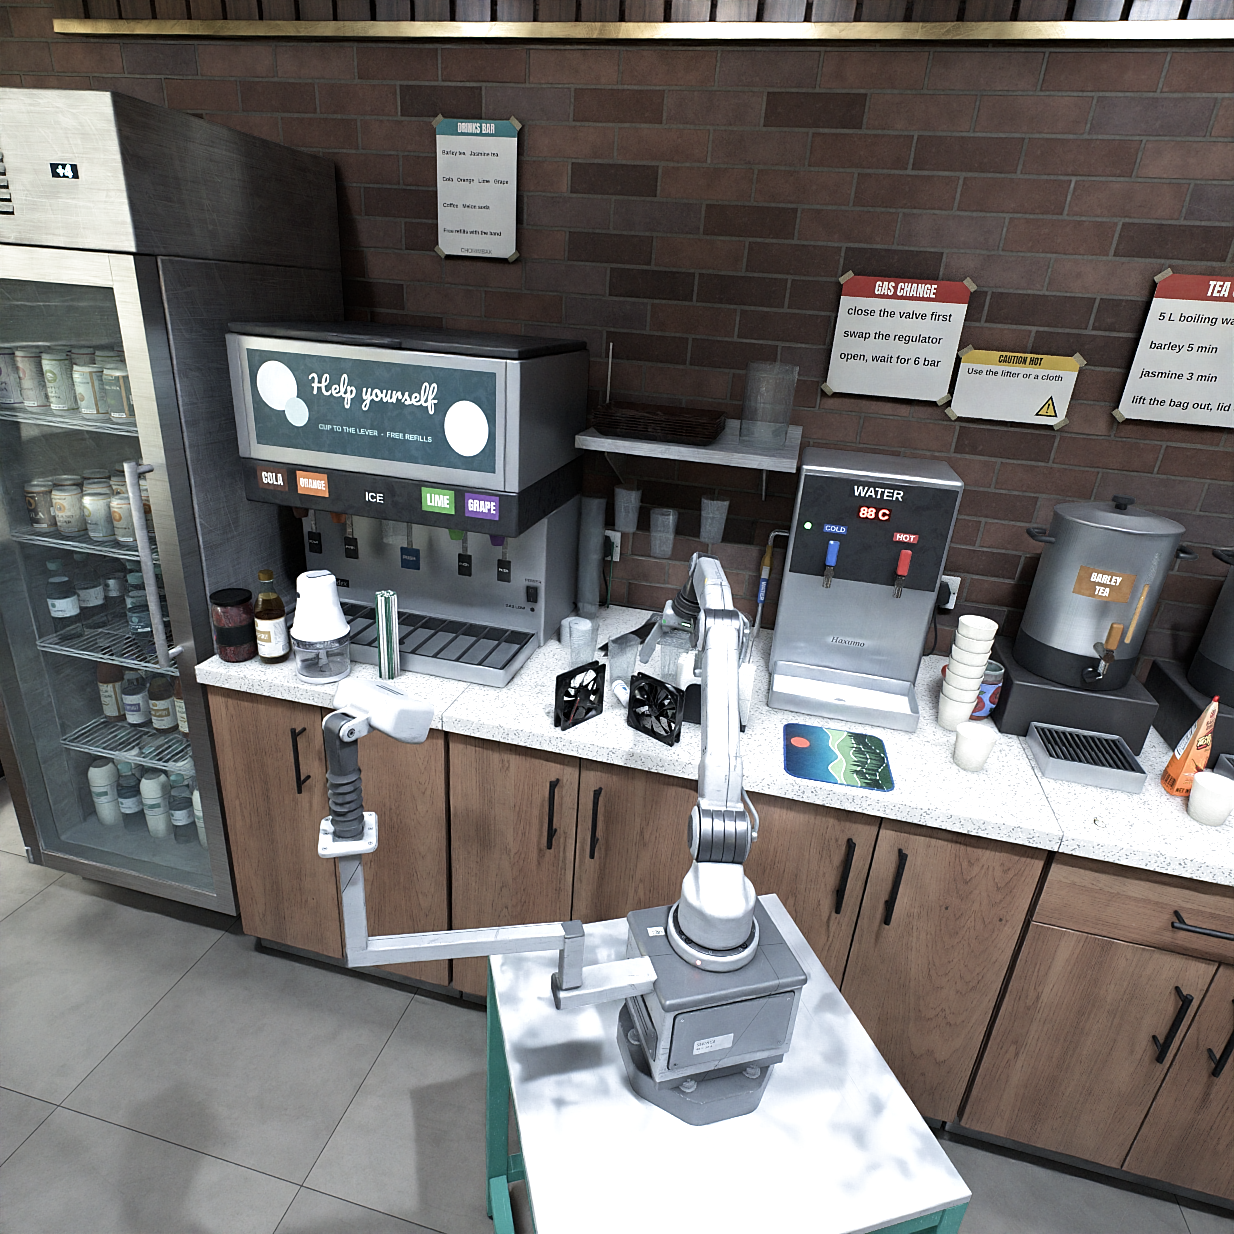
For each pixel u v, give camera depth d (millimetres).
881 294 1794
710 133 1783
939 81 1648
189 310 1603
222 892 2053
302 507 1732
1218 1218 1658
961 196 1711
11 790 2110
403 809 1759
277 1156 1640
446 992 2034
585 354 1913
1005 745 1650
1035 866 1432
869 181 1742
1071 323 1747
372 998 2012
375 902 1890
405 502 1664
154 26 1969
